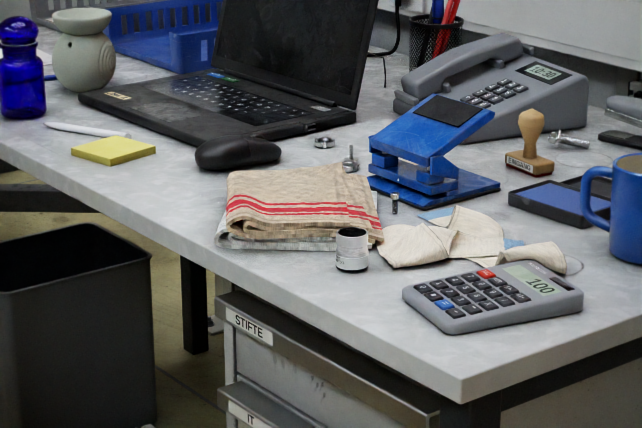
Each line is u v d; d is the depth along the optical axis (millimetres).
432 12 2146
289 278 1403
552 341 1260
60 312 2493
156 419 2689
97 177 1714
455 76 2001
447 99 1675
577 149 1819
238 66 2123
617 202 1429
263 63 2078
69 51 2068
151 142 1855
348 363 1442
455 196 1618
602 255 1460
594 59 2022
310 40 2001
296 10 2026
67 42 2073
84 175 1722
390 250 1455
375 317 1311
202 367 2925
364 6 1919
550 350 1251
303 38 2012
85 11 2124
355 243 1404
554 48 2080
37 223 3764
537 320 1304
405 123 1662
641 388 1477
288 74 2034
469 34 2331
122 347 2593
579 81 1886
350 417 1498
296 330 1520
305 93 2003
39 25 2566
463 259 1451
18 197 3555
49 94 2094
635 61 1962
